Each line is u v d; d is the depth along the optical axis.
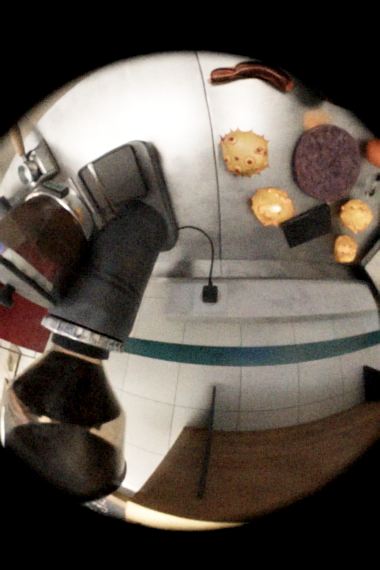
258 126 0.123
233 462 0.092
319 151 0.109
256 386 0.245
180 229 0.364
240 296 0.322
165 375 0.297
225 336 0.328
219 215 0.321
